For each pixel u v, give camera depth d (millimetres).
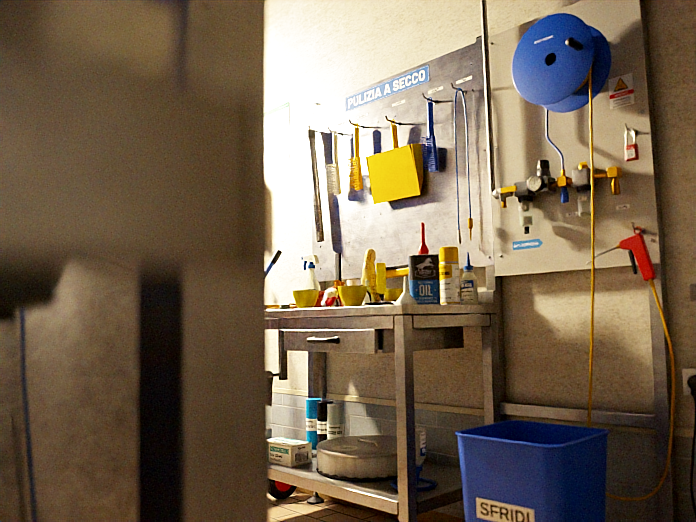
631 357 1931
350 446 2304
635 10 1928
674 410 1828
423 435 2092
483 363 2234
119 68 182
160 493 800
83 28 238
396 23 2757
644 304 1911
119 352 1191
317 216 2927
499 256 2250
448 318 2071
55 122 169
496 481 1647
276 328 2398
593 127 2015
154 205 186
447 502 1993
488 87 2265
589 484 1630
